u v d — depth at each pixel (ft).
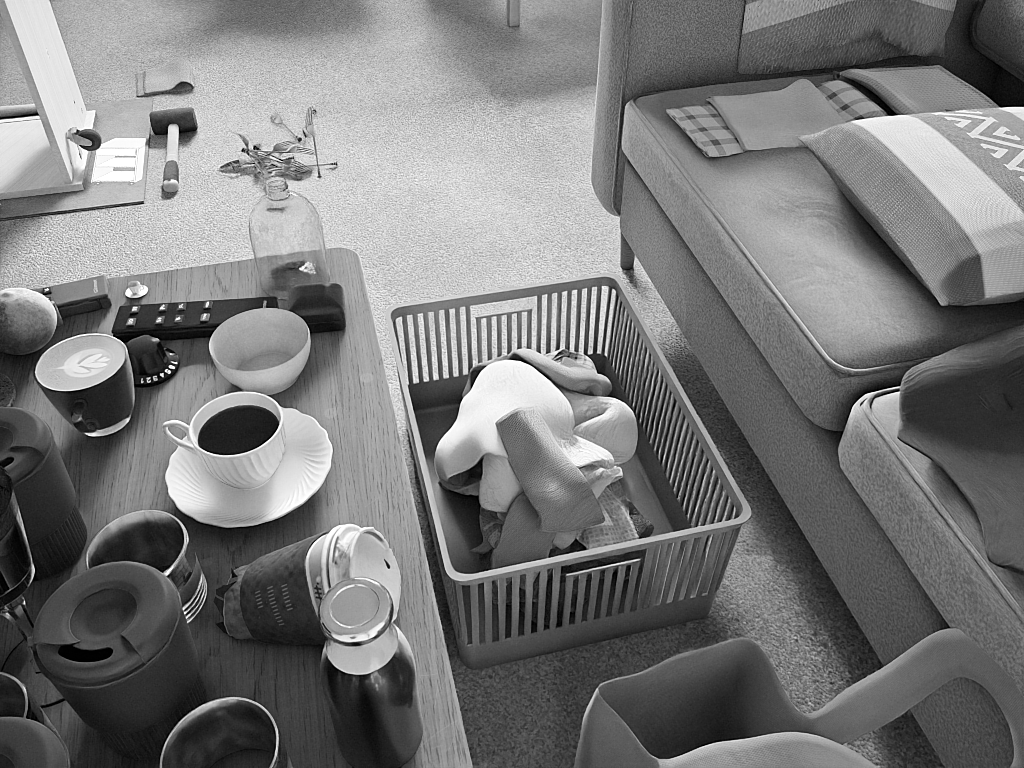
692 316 4.492
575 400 4.188
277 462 2.664
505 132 7.296
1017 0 4.589
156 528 2.430
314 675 2.299
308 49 8.460
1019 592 2.511
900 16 4.823
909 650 2.865
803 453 3.609
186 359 3.181
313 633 2.276
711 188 4.047
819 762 2.794
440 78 8.021
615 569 4.073
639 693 3.113
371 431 2.930
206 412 2.681
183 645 2.003
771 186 3.958
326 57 8.331
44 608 1.938
